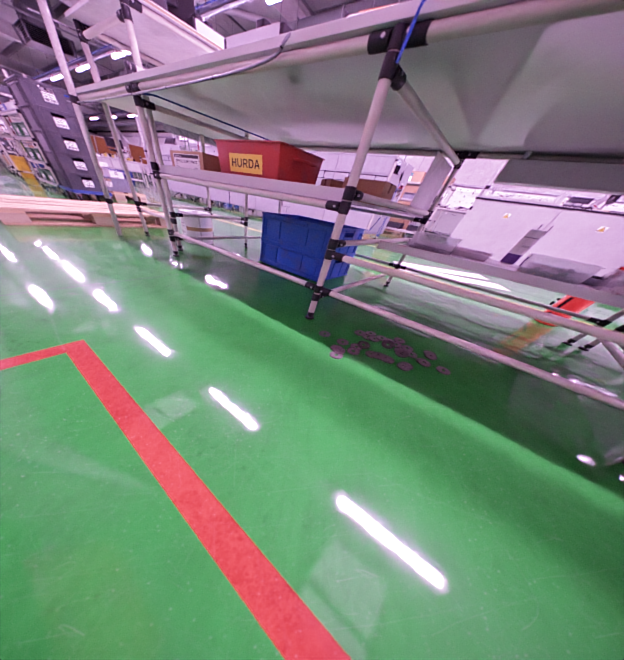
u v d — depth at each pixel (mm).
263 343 783
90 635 250
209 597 285
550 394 774
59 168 2695
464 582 333
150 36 1097
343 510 389
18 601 262
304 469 438
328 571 322
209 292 1082
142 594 280
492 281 2378
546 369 921
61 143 2507
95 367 580
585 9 310
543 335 1245
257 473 419
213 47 1099
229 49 611
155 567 301
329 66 582
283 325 913
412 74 557
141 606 272
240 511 366
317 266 1392
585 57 420
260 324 892
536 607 321
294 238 1388
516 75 499
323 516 377
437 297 1574
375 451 493
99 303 850
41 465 380
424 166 8031
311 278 1467
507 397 725
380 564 336
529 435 599
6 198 1755
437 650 276
